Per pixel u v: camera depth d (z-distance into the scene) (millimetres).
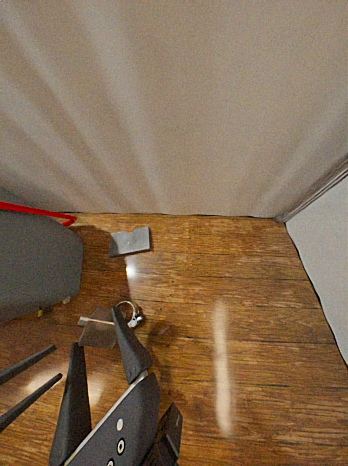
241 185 301
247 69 141
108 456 78
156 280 316
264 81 148
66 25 120
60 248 285
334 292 253
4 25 119
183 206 390
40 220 258
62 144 229
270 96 159
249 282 308
